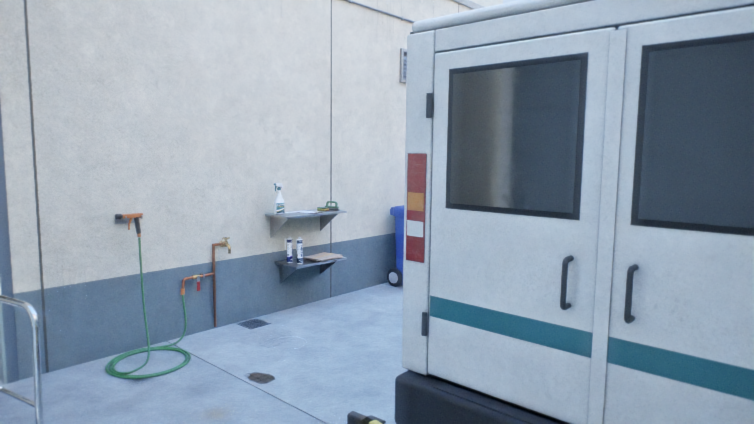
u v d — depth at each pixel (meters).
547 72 1.605
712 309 1.361
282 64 4.490
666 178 1.407
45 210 3.232
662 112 1.401
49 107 3.203
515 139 1.692
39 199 3.203
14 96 3.064
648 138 1.429
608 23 1.489
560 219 1.616
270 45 4.381
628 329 1.505
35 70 3.132
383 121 5.532
